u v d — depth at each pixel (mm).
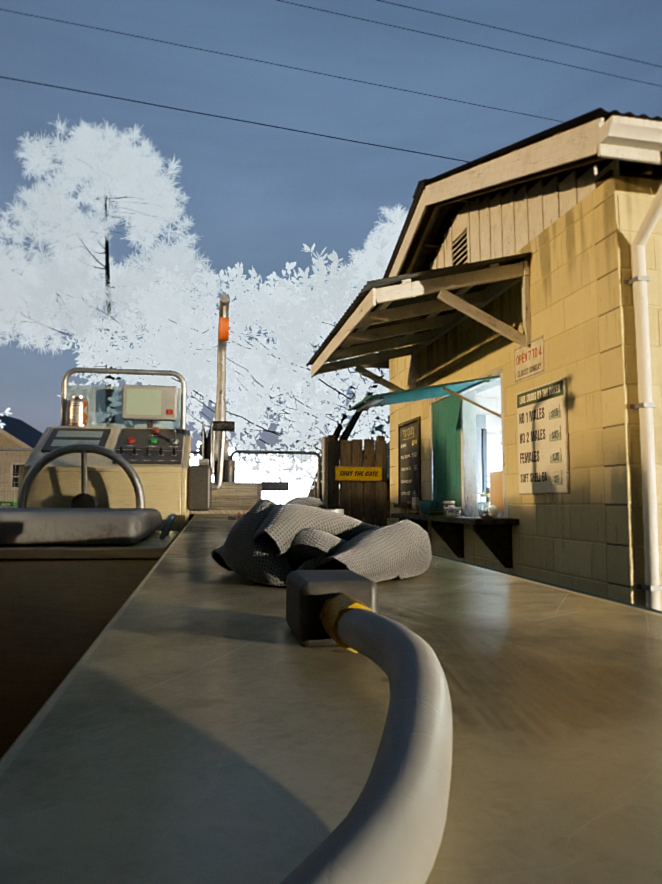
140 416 2442
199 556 634
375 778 97
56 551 1014
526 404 4347
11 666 987
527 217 4435
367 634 184
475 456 5480
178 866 94
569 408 3860
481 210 5221
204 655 227
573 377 3820
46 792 118
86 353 18878
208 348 19755
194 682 193
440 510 5422
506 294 4711
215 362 20317
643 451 3279
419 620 296
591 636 259
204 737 148
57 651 1001
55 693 180
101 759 134
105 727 153
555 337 4037
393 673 149
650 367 3309
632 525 3291
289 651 234
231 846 100
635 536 3288
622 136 3006
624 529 3320
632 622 288
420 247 6126
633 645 242
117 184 21932
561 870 93
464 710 167
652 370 3391
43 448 2157
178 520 2069
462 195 5031
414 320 5635
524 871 93
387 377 18195
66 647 1004
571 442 3828
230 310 18349
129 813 111
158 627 277
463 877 92
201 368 19175
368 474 7652
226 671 206
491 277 4324
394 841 80
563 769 129
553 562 4000
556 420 3966
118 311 18754
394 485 7435
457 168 4874
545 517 4106
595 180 3640
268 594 378
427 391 4882
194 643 246
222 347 3503
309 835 104
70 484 2020
